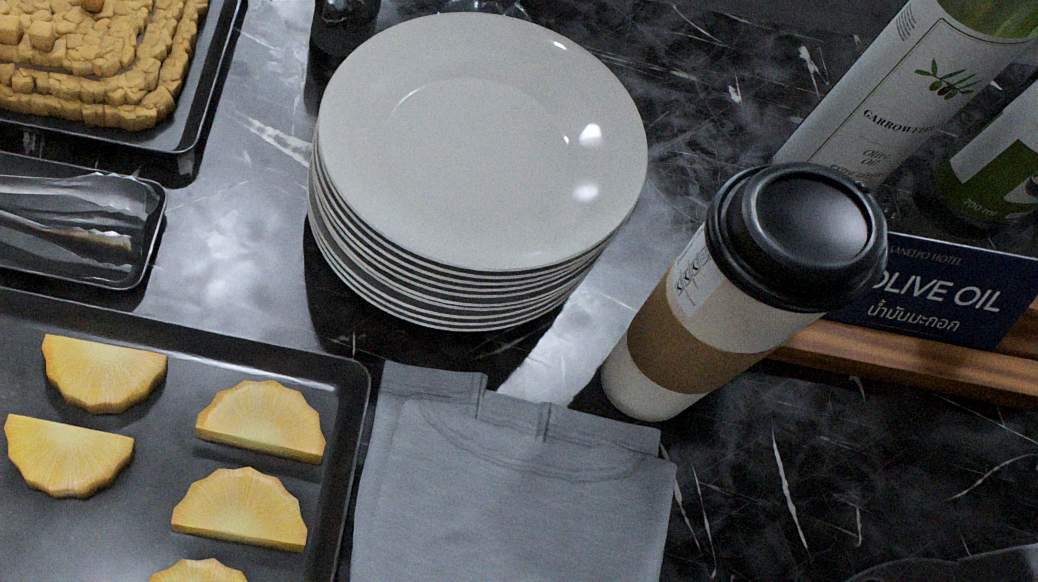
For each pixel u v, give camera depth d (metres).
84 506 0.537
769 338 0.448
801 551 0.530
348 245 0.551
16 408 0.560
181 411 0.560
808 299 0.409
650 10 0.686
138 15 0.628
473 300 0.537
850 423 0.560
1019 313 0.543
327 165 0.526
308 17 0.684
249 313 0.590
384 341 0.582
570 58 0.560
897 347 0.560
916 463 0.550
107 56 0.614
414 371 0.569
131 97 0.618
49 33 0.602
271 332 0.584
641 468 0.537
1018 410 0.563
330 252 0.575
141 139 0.637
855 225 0.414
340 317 0.588
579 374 0.573
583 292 0.595
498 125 0.555
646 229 0.613
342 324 0.587
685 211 0.618
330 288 0.596
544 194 0.536
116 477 0.540
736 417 0.562
